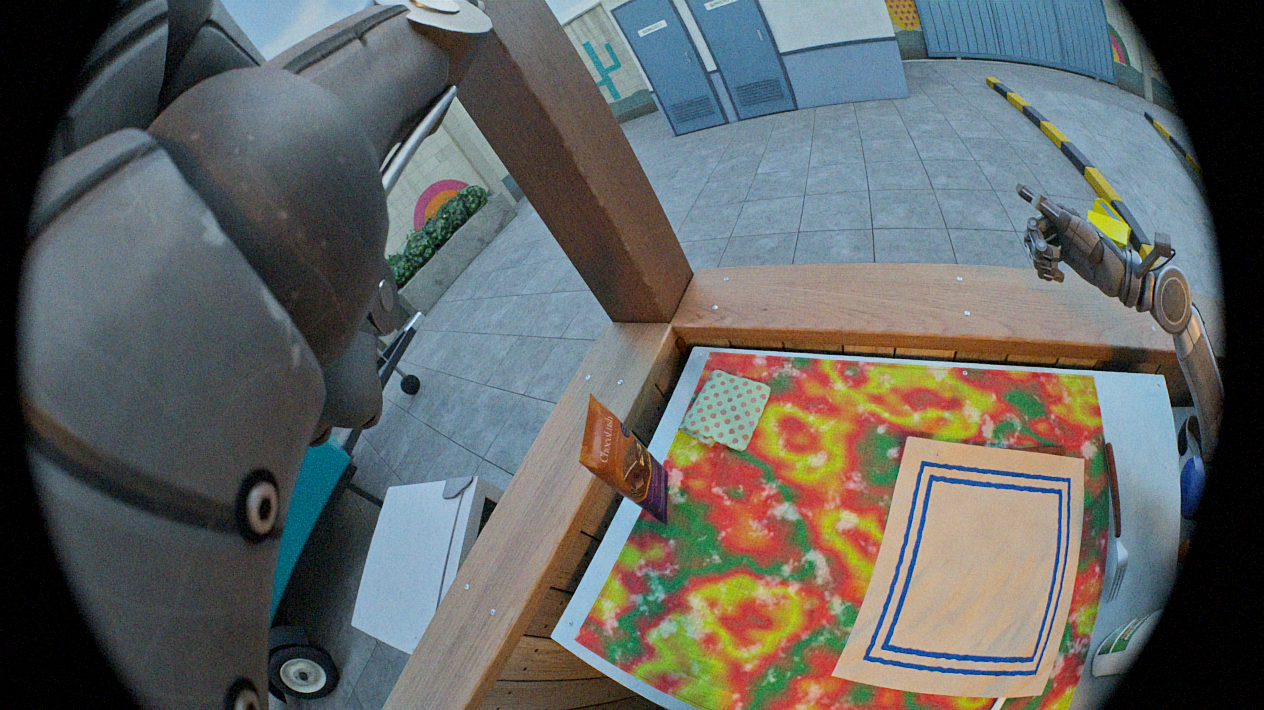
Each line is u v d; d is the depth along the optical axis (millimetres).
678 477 474
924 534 267
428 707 322
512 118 446
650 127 6086
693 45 3656
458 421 2615
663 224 641
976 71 2633
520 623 406
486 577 468
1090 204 897
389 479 2567
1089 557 102
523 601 417
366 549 2108
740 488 422
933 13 2714
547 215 583
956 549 234
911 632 208
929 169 1964
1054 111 1513
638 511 467
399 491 956
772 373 511
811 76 3324
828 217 2172
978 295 371
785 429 444
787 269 609
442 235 4889
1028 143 1497
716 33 3393
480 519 797
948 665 157
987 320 344
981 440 285
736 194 2928
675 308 683
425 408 3013
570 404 644
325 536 2477
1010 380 295
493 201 5520
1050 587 124
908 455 323
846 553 305
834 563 305
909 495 304
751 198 2772
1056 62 1534
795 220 2320
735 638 299
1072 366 261
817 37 2890
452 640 404
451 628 421
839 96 3337
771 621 296
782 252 2168
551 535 477
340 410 55
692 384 572
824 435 410
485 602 436
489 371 2870
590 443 340
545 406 2260
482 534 529
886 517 306
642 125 6507
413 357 3977
